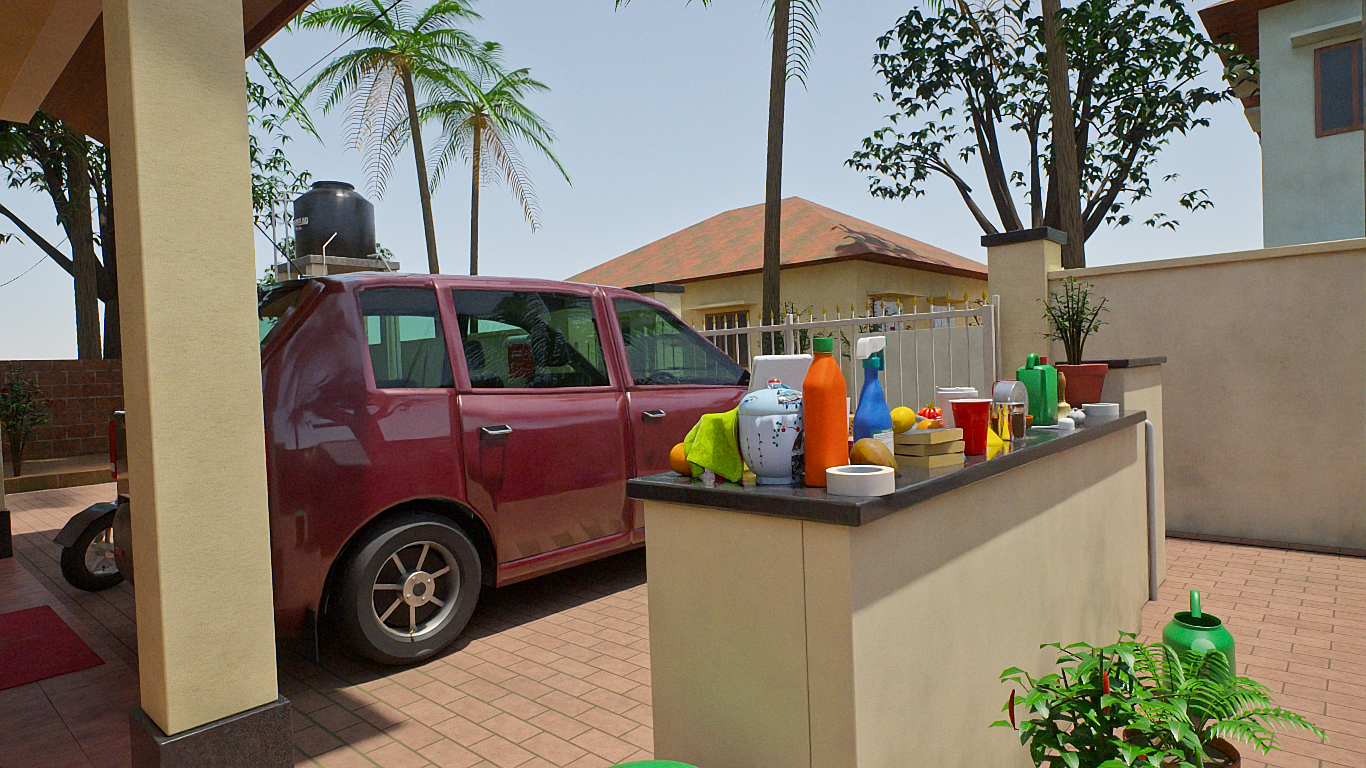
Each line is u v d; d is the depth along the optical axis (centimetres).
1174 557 375.2
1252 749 194.0
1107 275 446.7
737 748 138.3
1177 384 425.6
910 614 136.8
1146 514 311.0
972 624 158.4
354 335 265.4
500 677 259.0
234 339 169.8
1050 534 198.9
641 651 277.8
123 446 300.5
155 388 158.6
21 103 481.8
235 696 169.0
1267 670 240.8
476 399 291.7
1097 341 451.8
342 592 254.6
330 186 941.8
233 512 169.2
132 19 156.5
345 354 261.4
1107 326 447.9
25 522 607.1
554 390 320.6
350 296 268.5
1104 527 240.6
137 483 167.2
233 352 169.6
